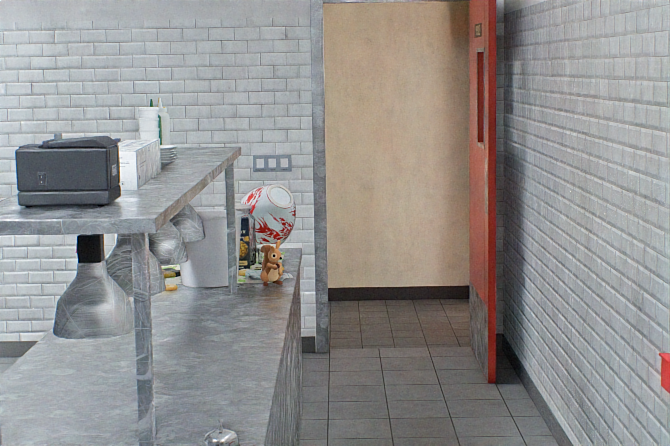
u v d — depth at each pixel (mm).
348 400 5969
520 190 6223
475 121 6570
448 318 7866
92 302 2470
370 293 8511
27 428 2642
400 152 8383
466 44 8280
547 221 5432
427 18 8257
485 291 6242
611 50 4115
